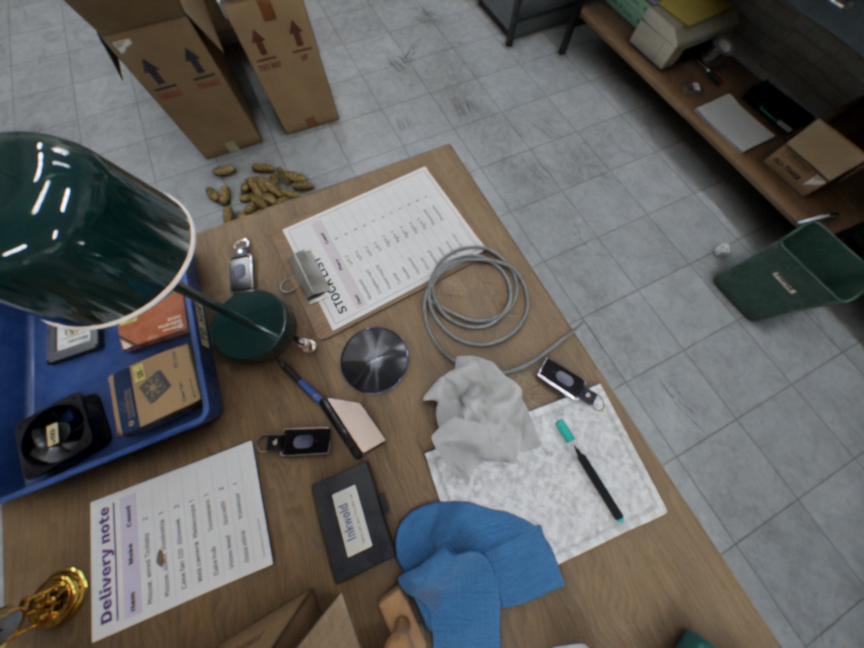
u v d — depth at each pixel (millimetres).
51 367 428
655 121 1642
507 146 1564
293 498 384
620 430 414
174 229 229
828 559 993
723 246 1335
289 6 1142
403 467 398
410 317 467
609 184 1493
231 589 352
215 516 375
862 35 883
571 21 1662
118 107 1606
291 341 449
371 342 446
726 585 362
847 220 1202
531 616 349
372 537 358
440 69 1750
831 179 1135
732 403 1154
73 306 197
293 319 450
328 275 484
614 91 1715
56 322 210
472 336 459
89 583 352
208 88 1256
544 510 380
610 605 354
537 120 1629
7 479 366
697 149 1580
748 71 1490
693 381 1179
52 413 390
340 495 372
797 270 1036
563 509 381
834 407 1156
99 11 941
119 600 347
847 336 1252
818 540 1011
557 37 1866
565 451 403
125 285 206
